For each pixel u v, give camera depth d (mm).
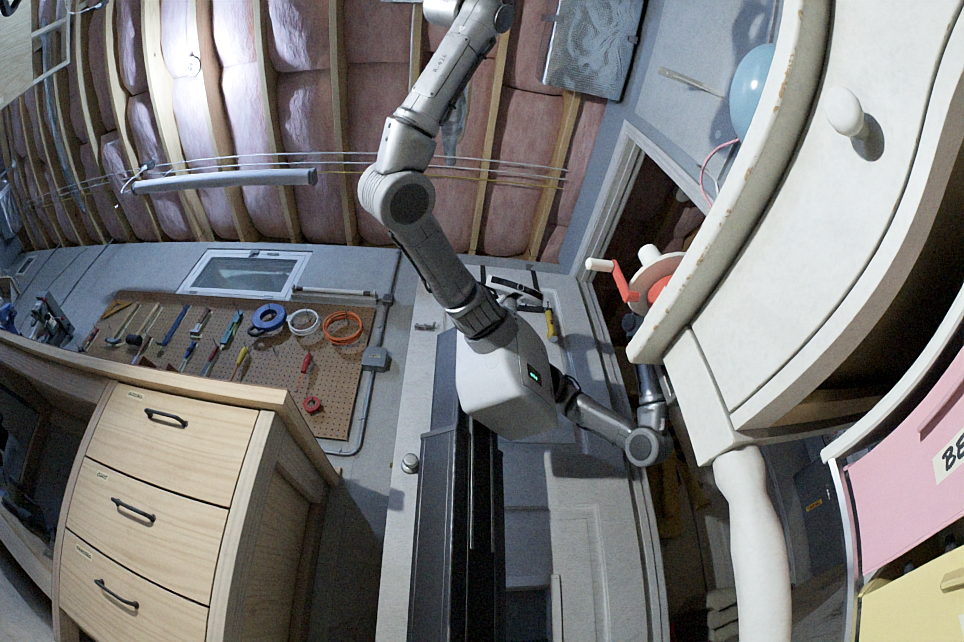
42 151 1364
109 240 2214
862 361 201
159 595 418
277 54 1350
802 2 72
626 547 998
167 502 555
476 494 803
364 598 959
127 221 2087
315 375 1501
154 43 1149
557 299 1791
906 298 134
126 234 2104
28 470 797
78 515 453
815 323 154
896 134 58
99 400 665
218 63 1434
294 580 884
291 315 1617
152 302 1681
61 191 1706
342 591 965
